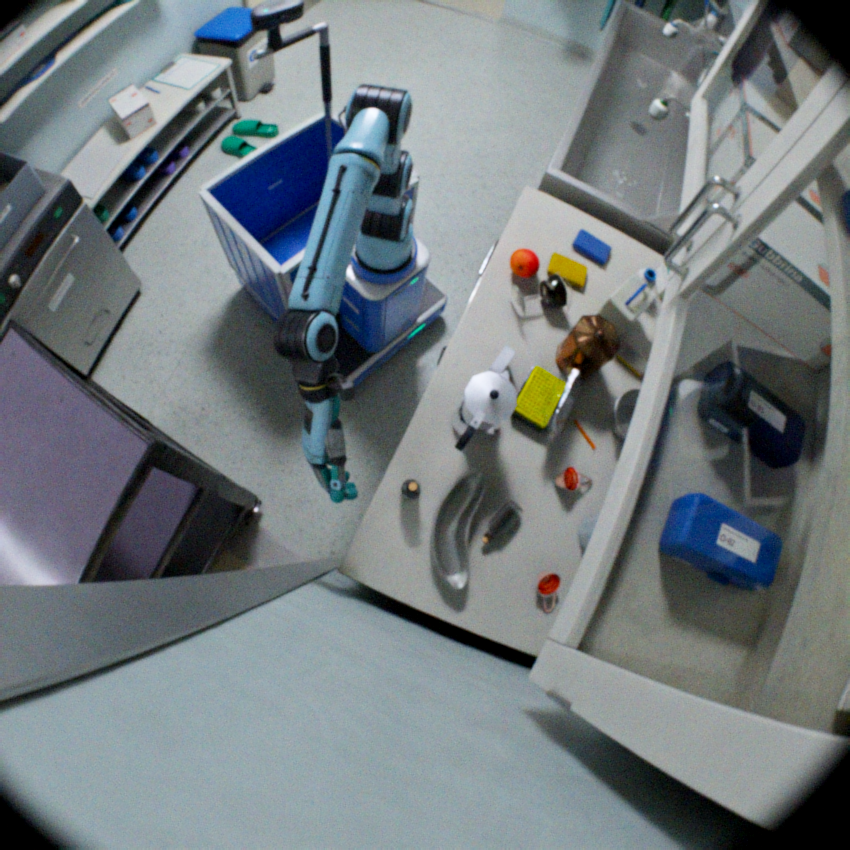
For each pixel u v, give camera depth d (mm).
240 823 112
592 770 317
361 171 730
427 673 532
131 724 138
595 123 1685
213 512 1696
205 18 1996
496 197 2350
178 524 1217
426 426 1097
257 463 1945
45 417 889
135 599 263
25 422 882
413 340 2118
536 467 1089
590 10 2399
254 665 290
